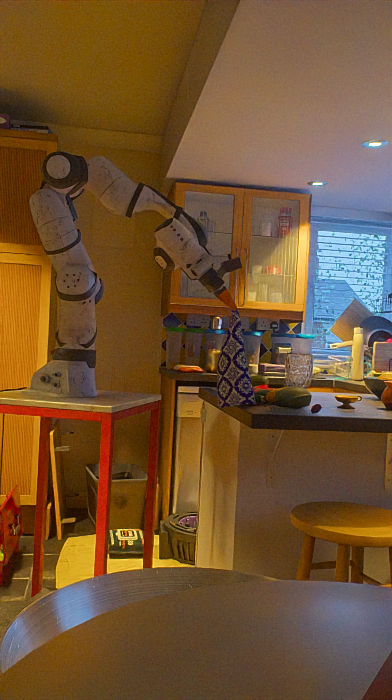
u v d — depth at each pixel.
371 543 1.460
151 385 4.010
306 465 1.843
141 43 2.712
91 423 3.956
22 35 2.702
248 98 2.407
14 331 3.287
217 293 1.798
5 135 3.246
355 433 1.865
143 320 3.993
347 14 1.777
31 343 3.301
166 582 0.411
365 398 2.292
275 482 1.829
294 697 0.122
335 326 4.022
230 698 0.121
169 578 0.412
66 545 3.213
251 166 3.315
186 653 0.140
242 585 0.195
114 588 0.396
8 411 1.692
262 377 2.231
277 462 1.829
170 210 1.883
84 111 3.561
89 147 3.917
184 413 3.420
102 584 0.393
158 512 3.562
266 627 0.153
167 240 1.766
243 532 1.818
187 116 2.754
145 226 3.982
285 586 0.194
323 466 1.851
